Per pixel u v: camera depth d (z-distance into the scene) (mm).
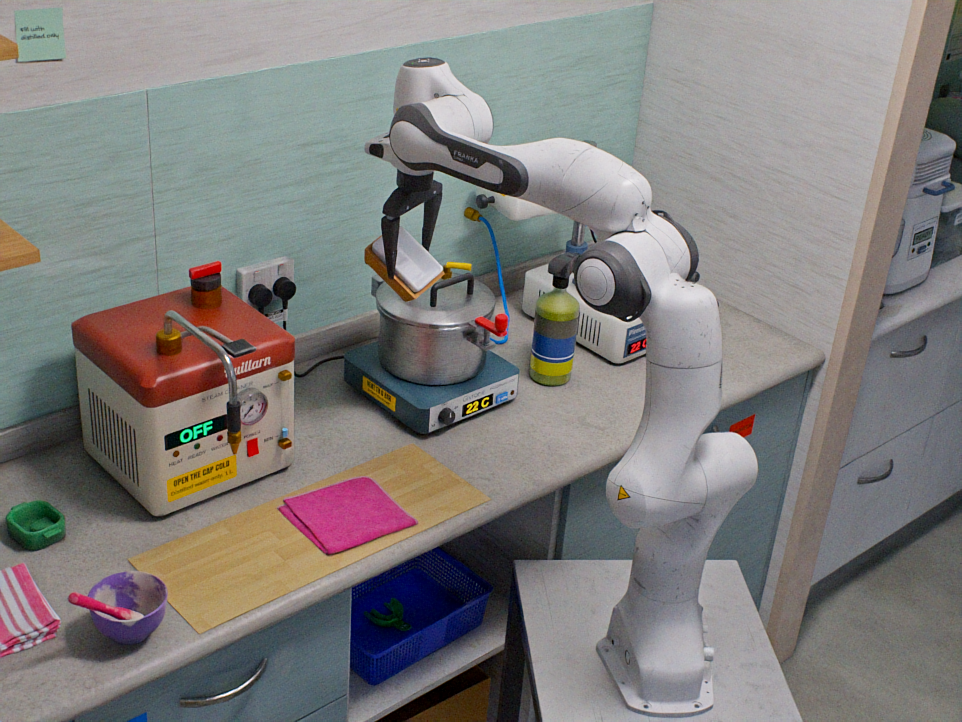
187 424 2072
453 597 2597
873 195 2608
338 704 2197
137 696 1868
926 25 2440
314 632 2075
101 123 2113
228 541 2092
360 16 2378
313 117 2395
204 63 2201
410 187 2158
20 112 2013
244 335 2132
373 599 2585
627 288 1812
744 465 1947
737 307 2964
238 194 2354
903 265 3042
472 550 2666
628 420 2506
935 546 3731
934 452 3507
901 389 3192
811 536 3055
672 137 2967
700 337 1829
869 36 2519
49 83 2031
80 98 2077
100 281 2236
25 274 2134
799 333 2851
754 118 2779
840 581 3558
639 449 1892
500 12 2606
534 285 2793
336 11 2338
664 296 1838
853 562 3612
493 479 2300
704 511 1943
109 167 2156
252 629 1941
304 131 2394
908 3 2439
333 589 2029
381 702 2343
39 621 1865
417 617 2547
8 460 2243
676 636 2003
